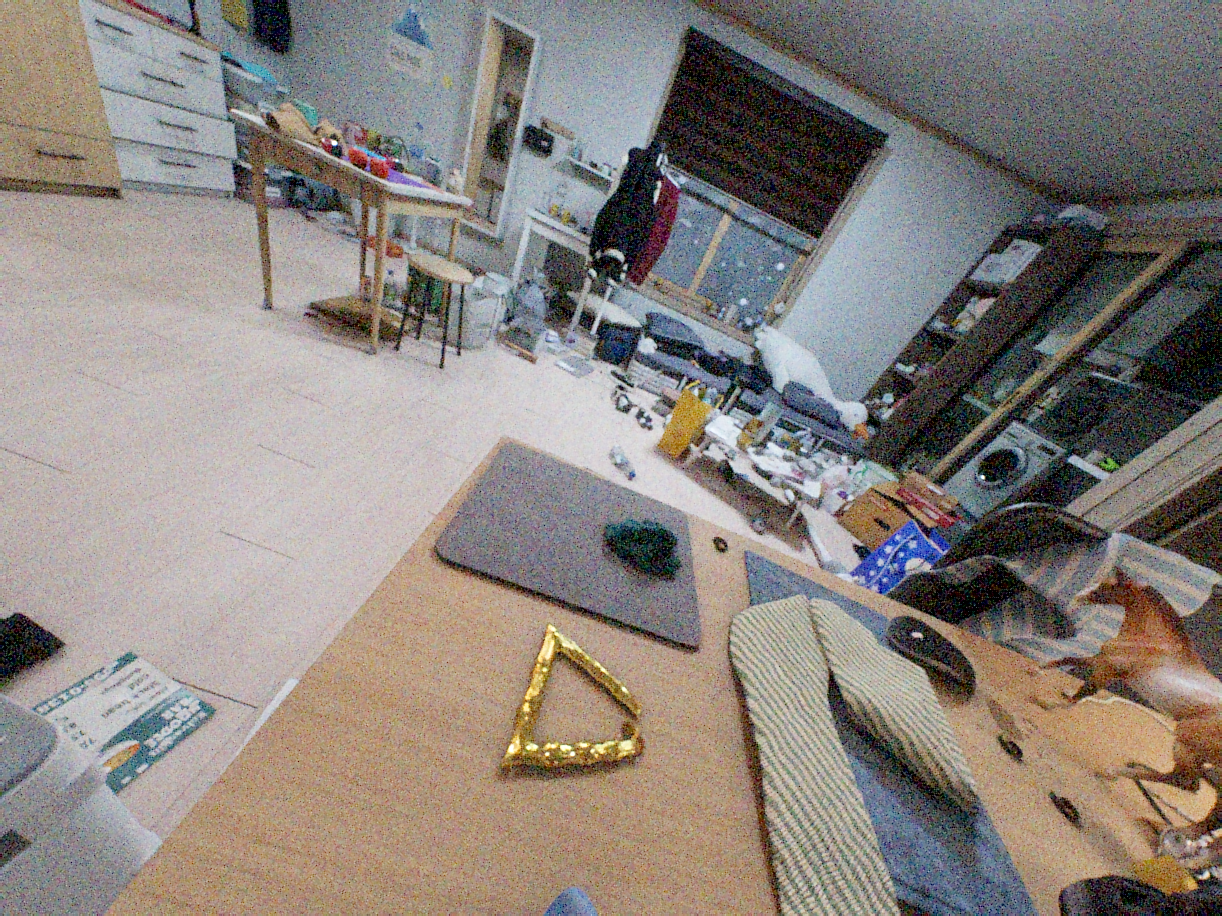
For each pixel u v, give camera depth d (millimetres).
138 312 1496
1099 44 1733
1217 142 1927
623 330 3352
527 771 205
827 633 354
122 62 2058
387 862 162
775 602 378
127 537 889
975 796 289
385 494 1268
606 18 2840
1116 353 3624
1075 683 503
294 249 2557
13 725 301
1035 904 255
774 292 3702
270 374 1509
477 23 2947
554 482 403
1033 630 512
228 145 2620
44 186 1909
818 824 227
